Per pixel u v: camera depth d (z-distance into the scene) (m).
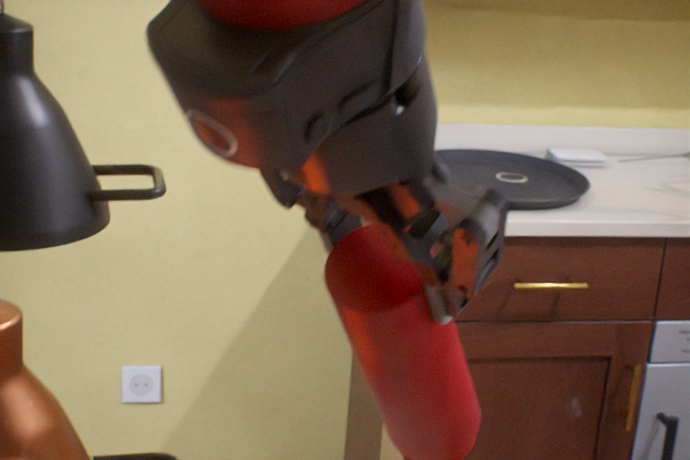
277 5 0.424
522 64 2.674
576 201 2.383
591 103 2.734
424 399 0.663
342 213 0.623
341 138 0.488
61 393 2.710
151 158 2.582
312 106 0.453
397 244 0.561
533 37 2.659
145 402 2.756
